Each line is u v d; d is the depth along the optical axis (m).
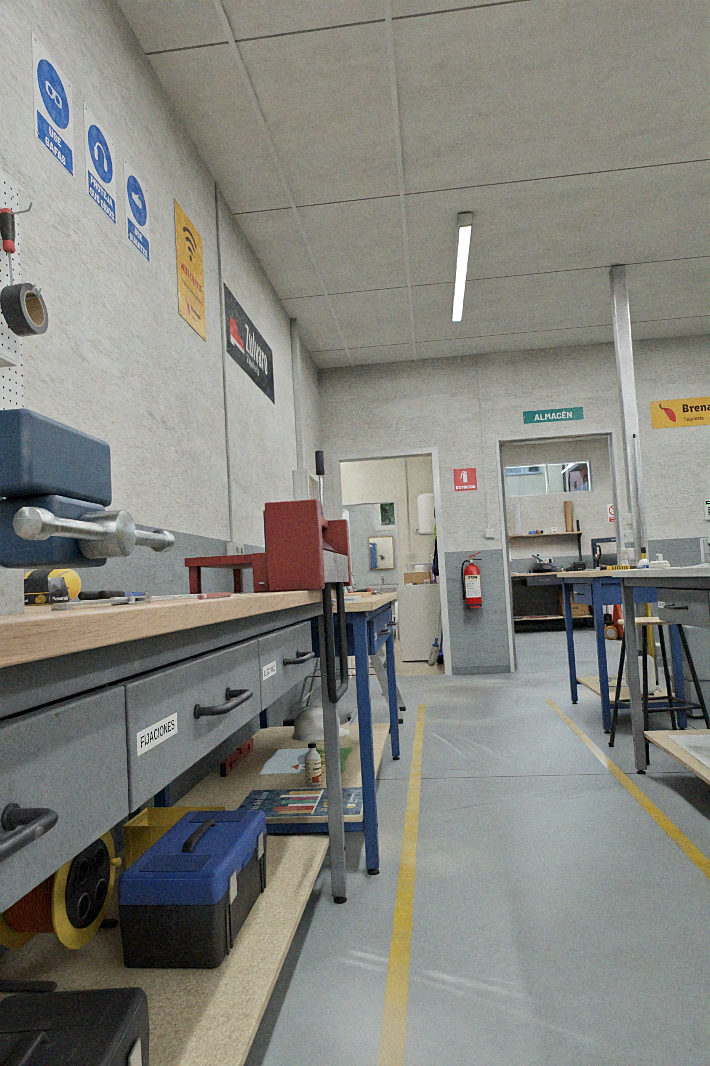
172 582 2.646
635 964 1.595
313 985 1.583
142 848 1.820
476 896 1.977
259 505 4.087
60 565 0.392
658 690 3.985
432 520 9.155
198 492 3.011
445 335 6.041
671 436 6.369
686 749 2.736
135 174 2.527
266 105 3.034
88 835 0.568
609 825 2.467
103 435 2.151
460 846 2.350
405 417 6.653
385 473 9.821
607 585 3.920
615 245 4.532
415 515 9.742
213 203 3.517
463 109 3.131
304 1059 1.337
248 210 3.869
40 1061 0.832
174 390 2.795
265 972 1.322
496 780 3.082
